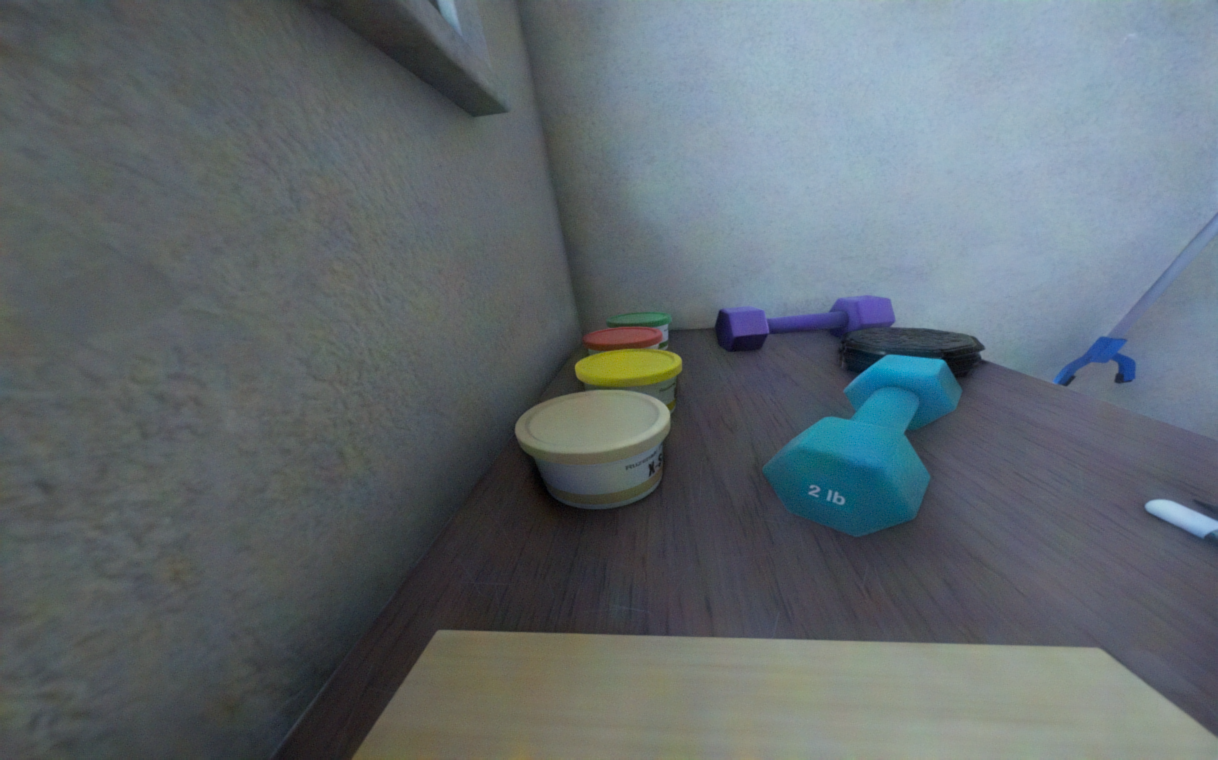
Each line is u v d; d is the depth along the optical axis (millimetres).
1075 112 417
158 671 93
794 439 183
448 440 221
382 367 173
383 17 162
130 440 90
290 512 127
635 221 516
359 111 170
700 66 423
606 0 401
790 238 511
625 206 507
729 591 138
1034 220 476
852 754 86
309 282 140
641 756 89
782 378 338
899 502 136
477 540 174
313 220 143
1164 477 176
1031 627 117
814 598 133
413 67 205
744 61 418
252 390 118
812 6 390
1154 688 100
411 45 185
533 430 186
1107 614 119
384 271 179
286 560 125
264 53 129
